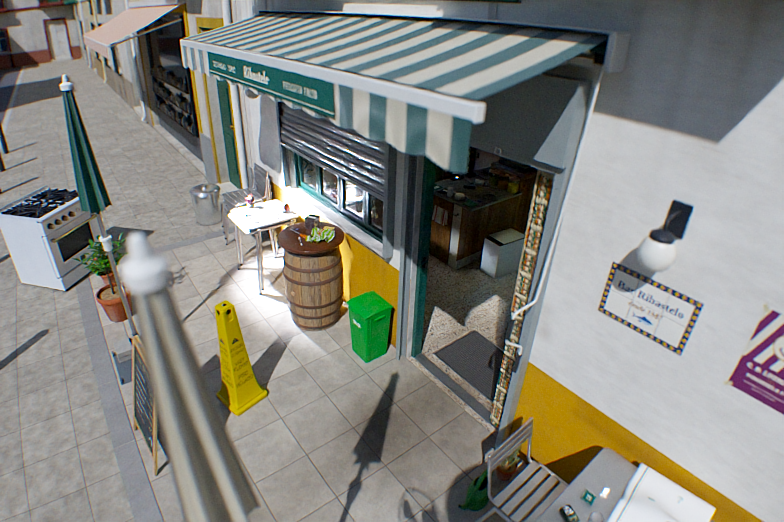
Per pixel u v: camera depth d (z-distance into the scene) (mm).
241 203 5115
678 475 2111
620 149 1957
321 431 3244
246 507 1244
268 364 3833
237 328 3158
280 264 5300
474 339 4211
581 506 2026
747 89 1489
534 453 2955
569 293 2393
